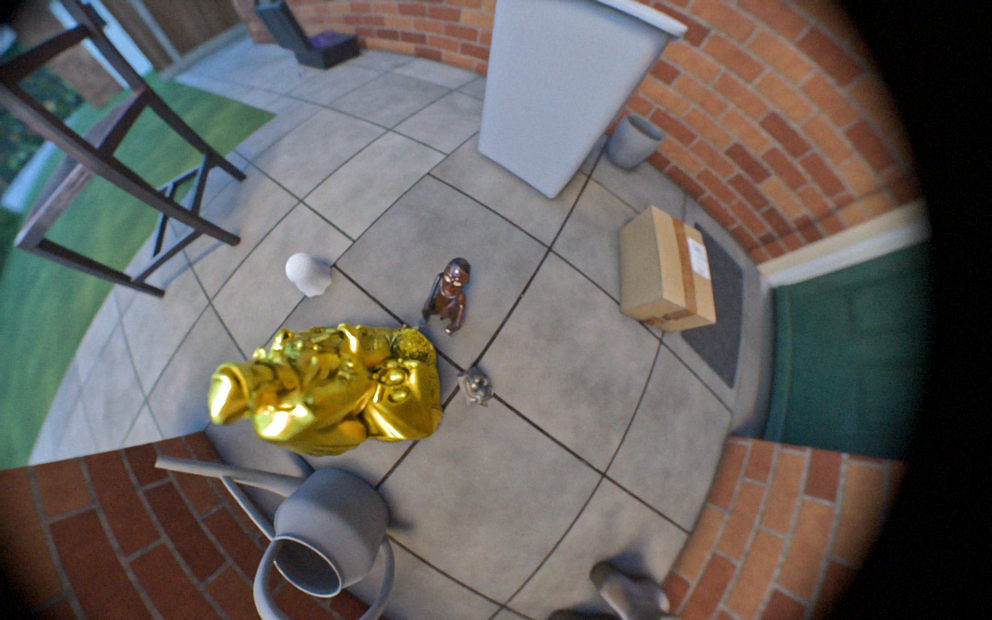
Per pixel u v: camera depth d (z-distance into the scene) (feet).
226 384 0.444
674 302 1.235
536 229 1.970
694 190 2.103
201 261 1.968
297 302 1.796
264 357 0.649
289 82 3.215
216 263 1.949
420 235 1.960
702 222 2.063
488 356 1.643
